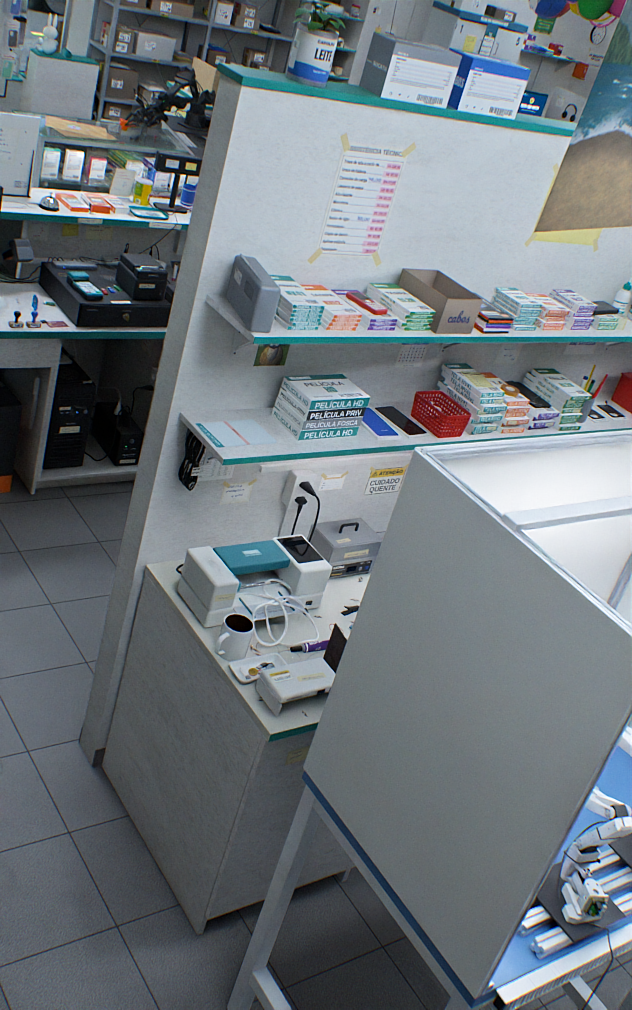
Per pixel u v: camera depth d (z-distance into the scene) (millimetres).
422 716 2031
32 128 4447
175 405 2793
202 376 2789
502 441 2123
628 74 960
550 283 3324
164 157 4799
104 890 3015
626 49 938
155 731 3078
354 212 2764
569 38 12358
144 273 4387
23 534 4363
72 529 4483
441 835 2015
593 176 1023
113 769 3336
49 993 2713
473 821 1940
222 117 2478
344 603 3132
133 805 3238
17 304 4355
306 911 3131
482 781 1913
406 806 2092
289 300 2572
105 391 5333
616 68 946
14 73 8799
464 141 2833
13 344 4173
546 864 1807
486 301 3043
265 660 2801
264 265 2703
